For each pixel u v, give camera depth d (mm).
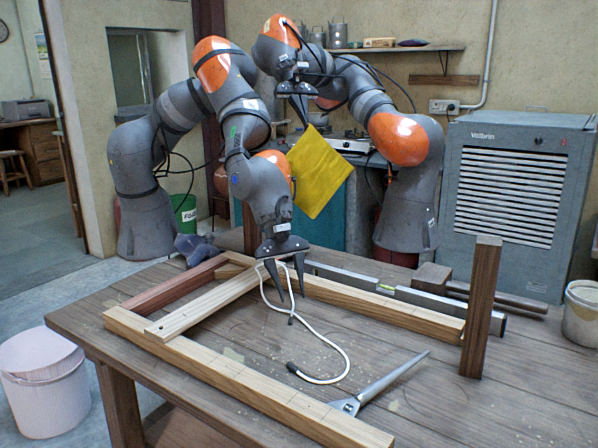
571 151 1949
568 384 906
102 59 3039
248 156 1131
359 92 1591
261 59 1395
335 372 959
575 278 2653
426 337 1069
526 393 886
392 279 1349
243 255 1427
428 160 1480
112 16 3039
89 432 1784
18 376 1638
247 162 1101
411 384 918
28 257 3406
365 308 1158
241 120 1170
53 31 2865
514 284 2259
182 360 966
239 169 1103
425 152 1432
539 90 2482
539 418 824
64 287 2940
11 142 5413
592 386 899
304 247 1121
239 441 822
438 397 881
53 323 1172
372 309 1146
